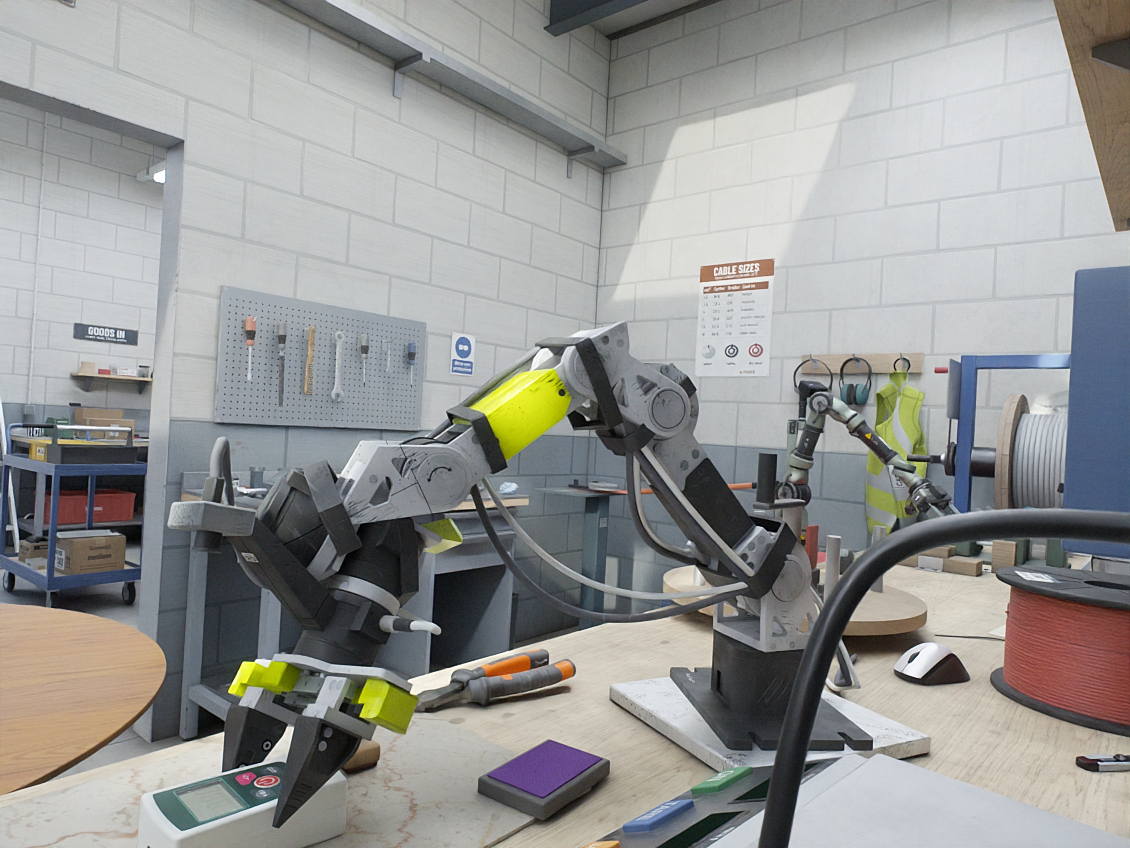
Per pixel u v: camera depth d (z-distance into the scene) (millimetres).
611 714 705
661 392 603
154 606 2571
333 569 509
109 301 6311
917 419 3129
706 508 633
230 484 477
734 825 380
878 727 668
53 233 5981
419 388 3382
